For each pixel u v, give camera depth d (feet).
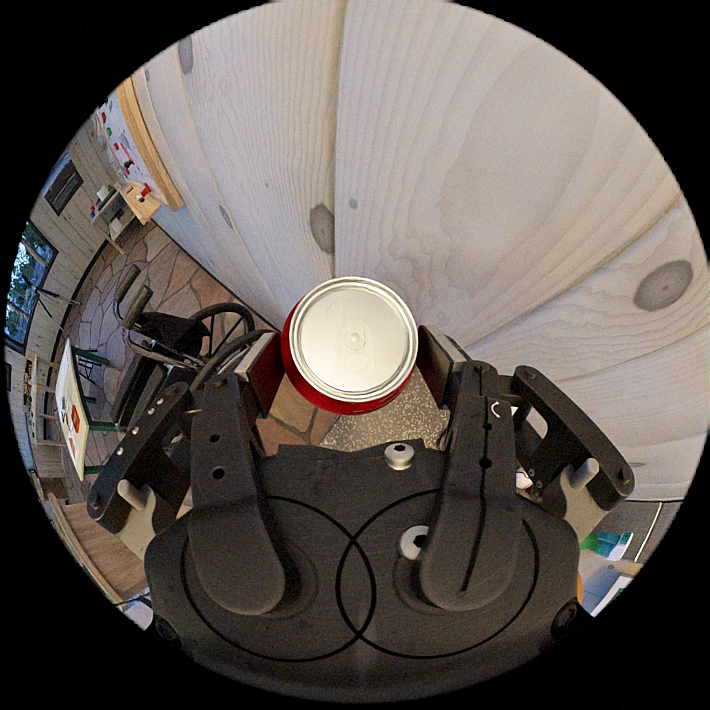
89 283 3.688
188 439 0.180
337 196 0.443
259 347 0.268
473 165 0.216
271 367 0.284
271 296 1.814
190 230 1.743
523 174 0.174
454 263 0.421
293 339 0.275
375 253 0.560
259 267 1.308
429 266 0.478
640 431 0.203
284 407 3.637
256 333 2.346
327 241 0.638
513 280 0.346
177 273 4.144
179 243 3.764
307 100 0.210
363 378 0.288
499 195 0.232
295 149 0.350
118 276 3.942
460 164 0.228
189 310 3.922
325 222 0.558
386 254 0.537
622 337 0.197
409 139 0.232
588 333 0.274
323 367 0.281
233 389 0.181
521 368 0.197
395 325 0.315
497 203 0.246
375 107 0.195
